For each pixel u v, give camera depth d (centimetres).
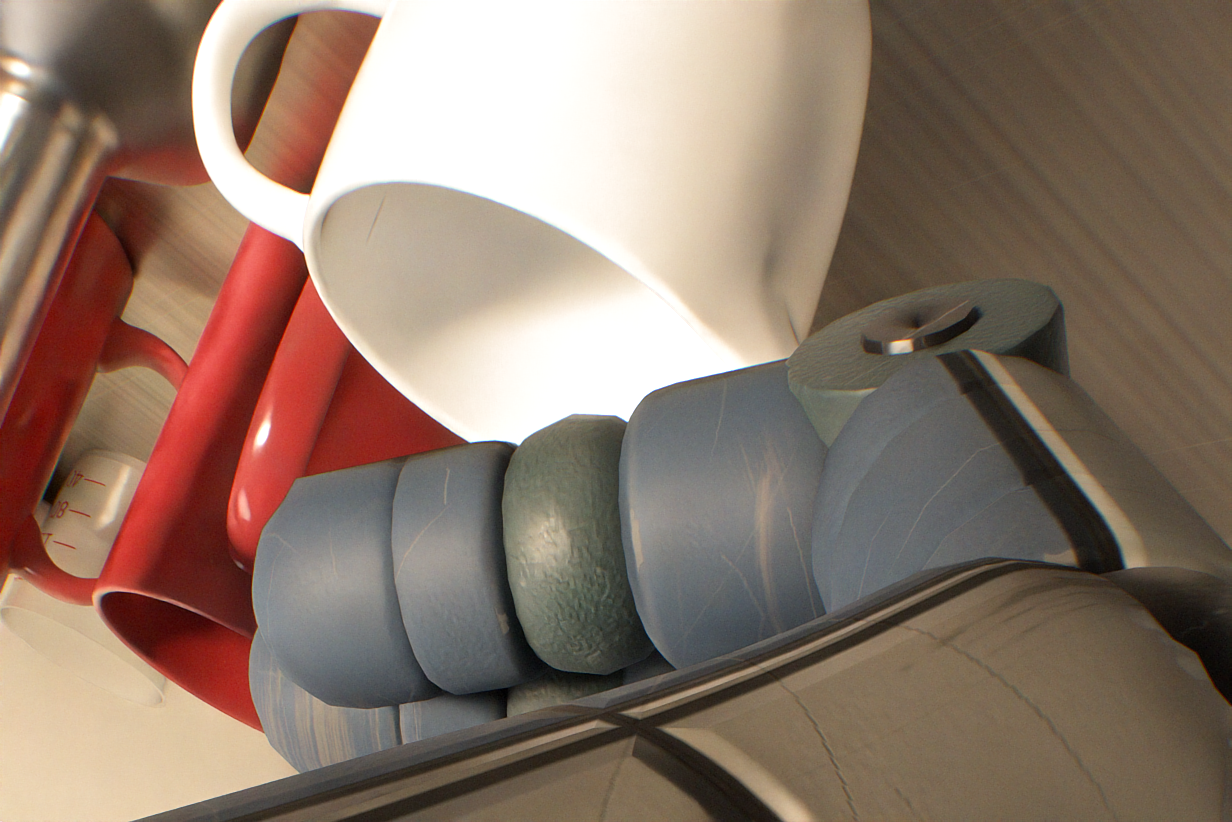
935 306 9.3
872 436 8.4
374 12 31.5
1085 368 37.8
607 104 26.4
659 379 33.8
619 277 34.6
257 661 11.8
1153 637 5.6
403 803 5.2
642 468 9.4
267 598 10.3
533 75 26.5
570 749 5.3
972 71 31.8
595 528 9.6
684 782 5.2
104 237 51.4
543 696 11.1
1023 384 8.2
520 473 9.8
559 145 26.3
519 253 34.4
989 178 34.0
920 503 7.5
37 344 50.2
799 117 27.9
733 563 9.3
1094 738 5.3
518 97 26.5
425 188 33.1
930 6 30.9
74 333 51.3
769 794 5.2
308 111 42.0
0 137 36.2
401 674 10.2
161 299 54.5
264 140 44.0
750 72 27.3
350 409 43.6
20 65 36.4
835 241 30.0
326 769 5.6
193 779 77.5
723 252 27.0
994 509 7.1
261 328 44.3
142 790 76.4
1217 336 35.1
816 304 29.8
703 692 5.6
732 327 27.3
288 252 44.8
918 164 34.5
